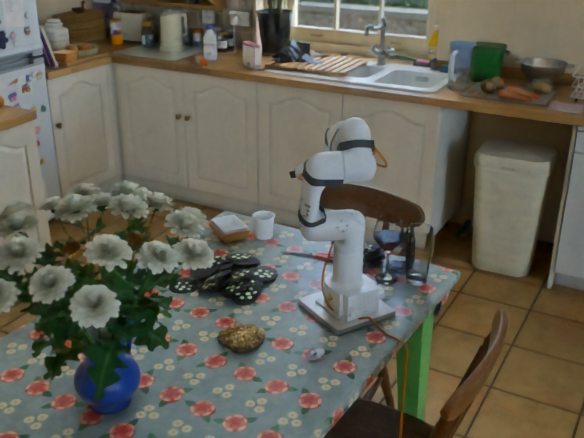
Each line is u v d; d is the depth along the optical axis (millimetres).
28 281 1440
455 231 4357
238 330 1909
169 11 4613
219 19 4783
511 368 3107
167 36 4623
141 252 1420
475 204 3801
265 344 1917
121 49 4759
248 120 4250
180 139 4555
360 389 1760
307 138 4095
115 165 4832
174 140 4585
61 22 4654
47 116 4213
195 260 1461
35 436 1597
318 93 3960
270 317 2038
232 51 4688
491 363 1659
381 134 3860
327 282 2027
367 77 3978
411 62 4374
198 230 1552
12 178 3430
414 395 2325
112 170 4816
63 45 4582
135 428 1619
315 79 3990
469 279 3820
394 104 3764
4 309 1332
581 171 3418
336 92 3882
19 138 3419
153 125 4625
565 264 3613
